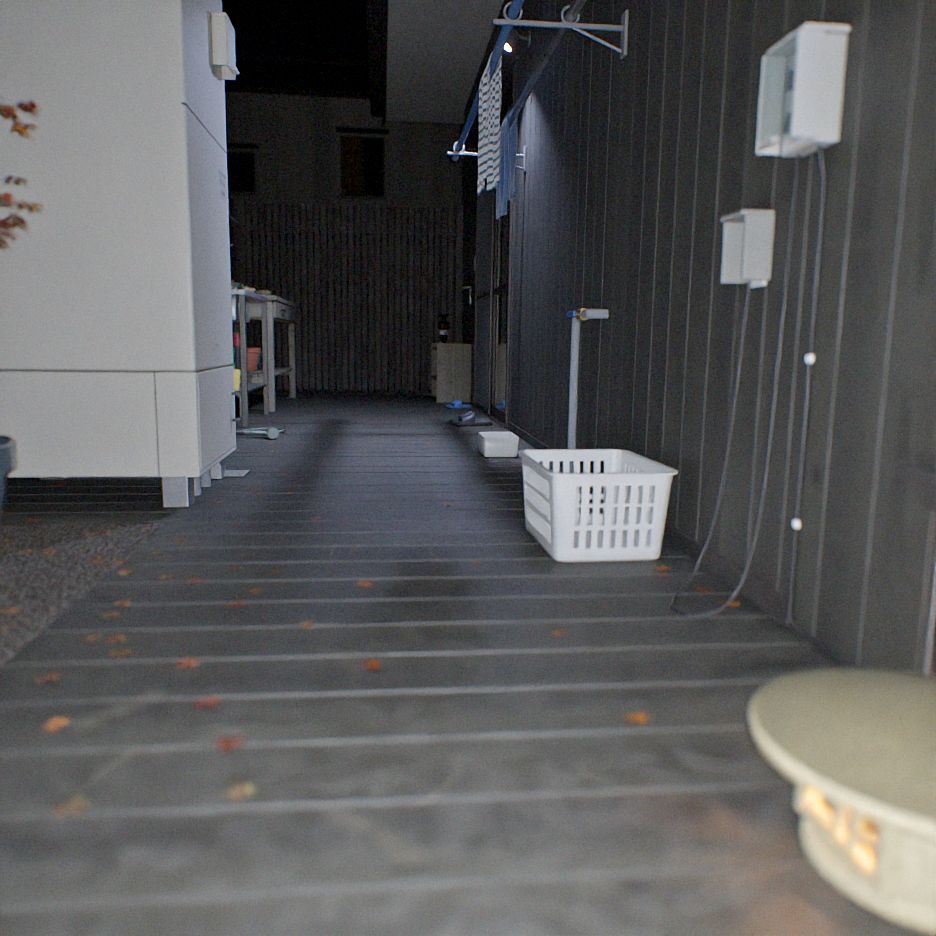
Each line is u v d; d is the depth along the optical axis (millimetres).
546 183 3693
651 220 2256
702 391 1900
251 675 1253
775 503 1549
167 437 2418
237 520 2318
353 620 1504
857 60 1279
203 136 2510
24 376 2350
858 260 1277
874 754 731
